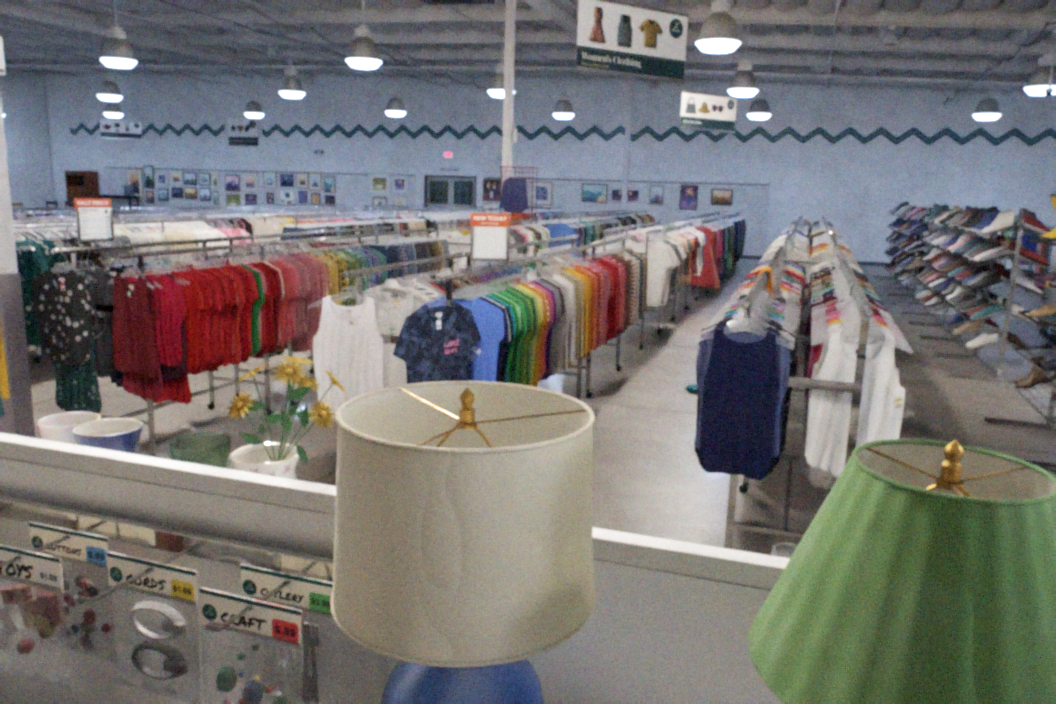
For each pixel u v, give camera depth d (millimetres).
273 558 1161
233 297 5586
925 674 621
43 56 25896
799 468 5651
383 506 745
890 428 3701
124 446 1486
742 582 986
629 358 9194
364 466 755
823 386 3703
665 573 1015
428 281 5219
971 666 612
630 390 7719
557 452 757
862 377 3642
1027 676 609
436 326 4218
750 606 987
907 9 13782
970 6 13385
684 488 5202
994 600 617
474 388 971
